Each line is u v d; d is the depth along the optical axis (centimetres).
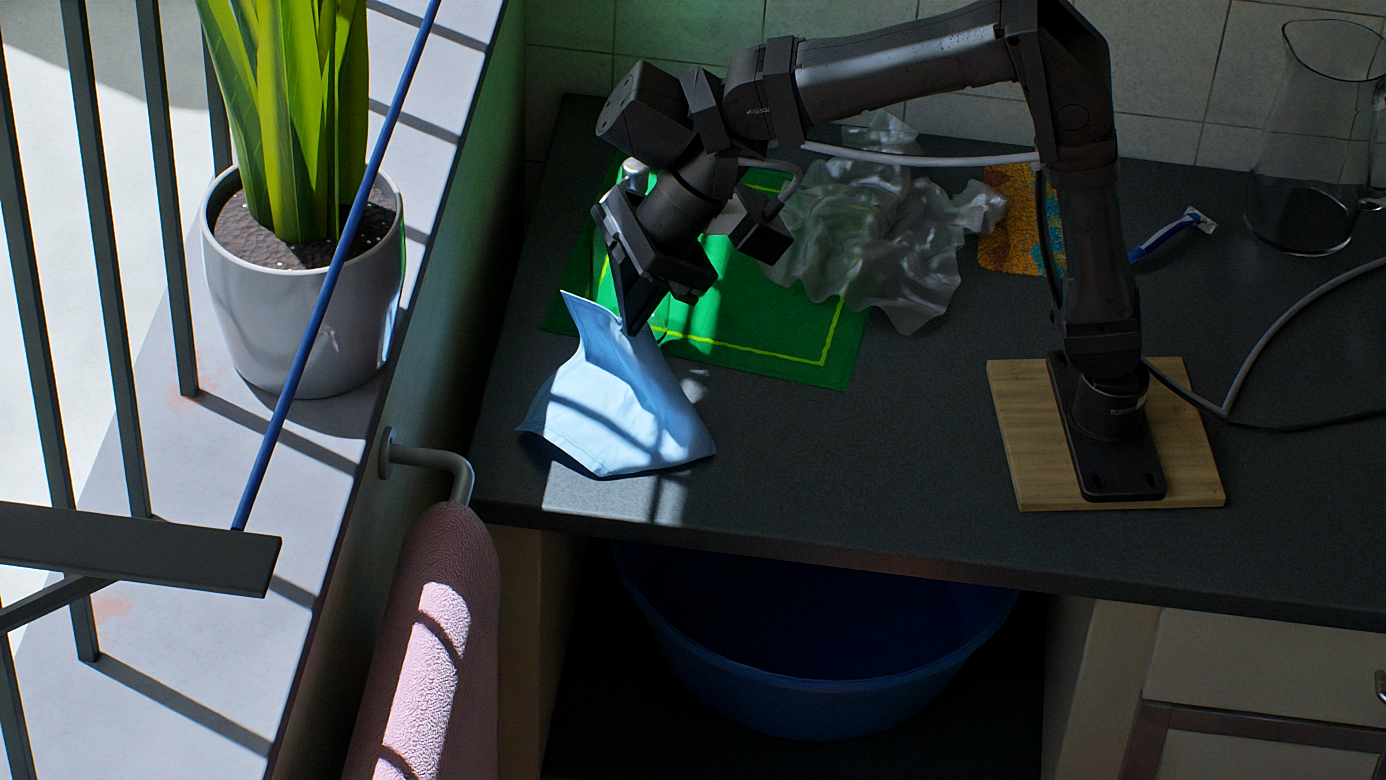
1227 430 236.4
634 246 218.1
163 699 172.3
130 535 80.0
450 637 196.5
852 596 277.0
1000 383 237.6
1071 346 224.1
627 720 263.7
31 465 361.4
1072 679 241.8
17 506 80.7
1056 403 235.9
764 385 237.7
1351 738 235.4
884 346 242.4
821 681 249.0
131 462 179.7
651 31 262.7
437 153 215.9
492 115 248.3
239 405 193.0
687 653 255.6
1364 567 224.6
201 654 175.3
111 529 80.2
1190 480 229.6
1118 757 244.1
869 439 233.3
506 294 274.0
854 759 261.5
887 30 208.8
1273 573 223.6
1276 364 243.2
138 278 390.9
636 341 227.8
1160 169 263.9
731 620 273.7
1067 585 223.5
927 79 207.0
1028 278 250.5
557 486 227.1
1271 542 226.3
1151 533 226.4
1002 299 248.0
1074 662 241.9
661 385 228.2
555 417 229.1
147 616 177.5
